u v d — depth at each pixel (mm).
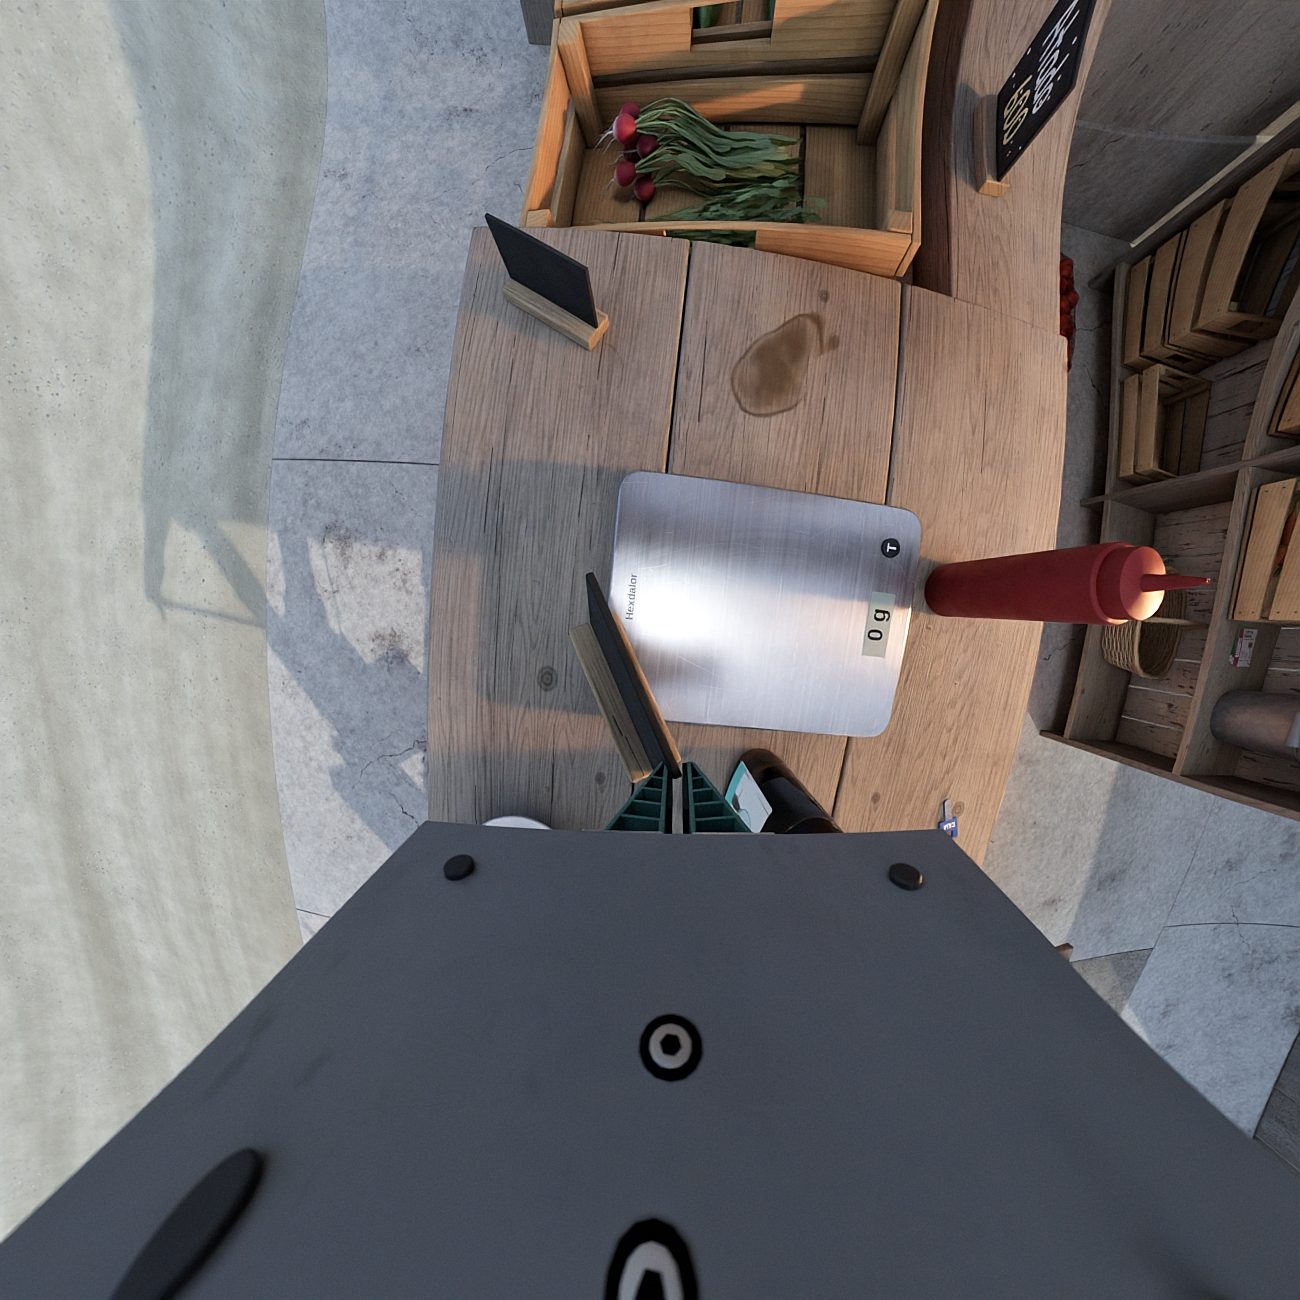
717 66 324
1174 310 882
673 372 326
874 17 269
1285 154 750
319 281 1076
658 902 65
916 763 377
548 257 248
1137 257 976
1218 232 866
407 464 1170
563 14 294
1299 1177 1663
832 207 370
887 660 332
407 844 78
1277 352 706
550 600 349
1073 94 300
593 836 83
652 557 317
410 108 1000
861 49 286
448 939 56
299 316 1090
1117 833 1416
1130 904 1480
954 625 360
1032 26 292
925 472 340
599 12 285
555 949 56
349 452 1159
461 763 367
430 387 1141
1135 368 1030
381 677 1256
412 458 1168
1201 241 835
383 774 1300
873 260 305
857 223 368
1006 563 265
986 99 288
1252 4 736
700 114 360
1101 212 1028
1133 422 1017
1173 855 1453
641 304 317
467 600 348
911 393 331
